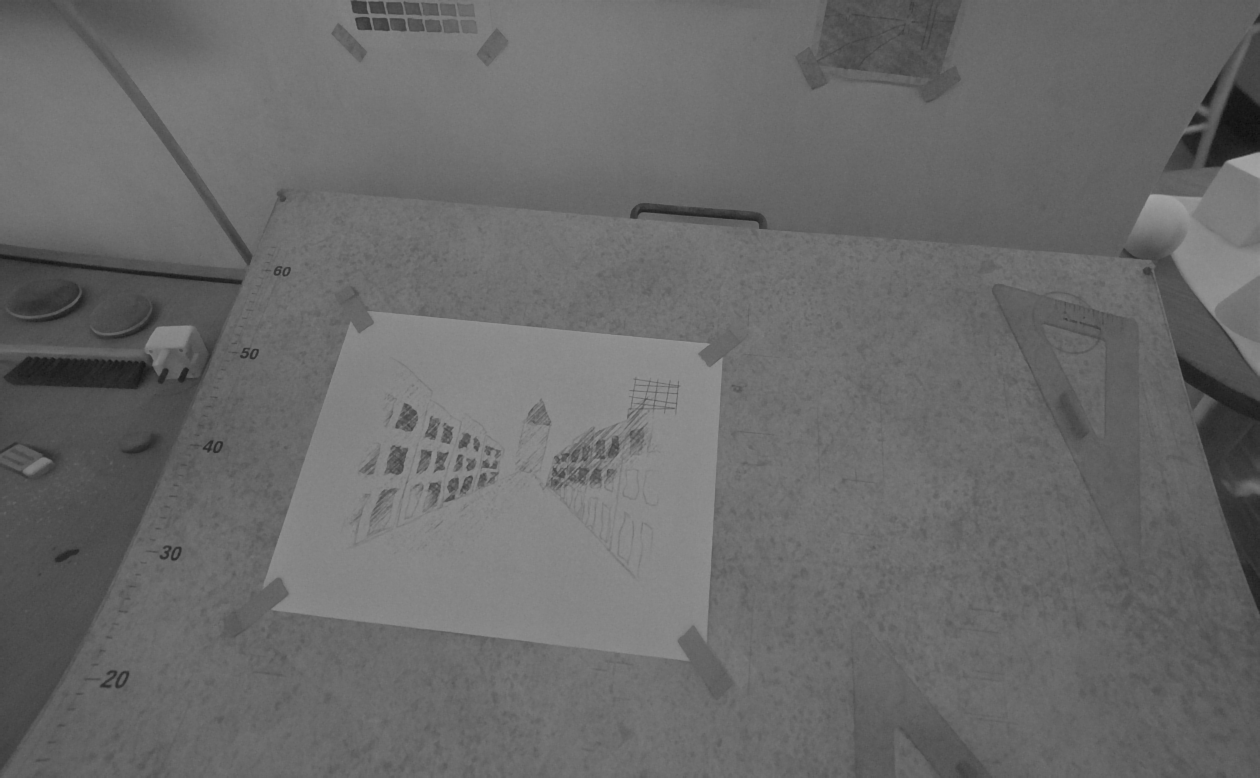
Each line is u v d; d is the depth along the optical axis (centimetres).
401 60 91.7
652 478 73.3
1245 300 98.0
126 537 81.4
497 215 89.4
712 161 95.4
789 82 88.1
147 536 71.7
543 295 84.0
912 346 80.1
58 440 90.1
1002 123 88.3
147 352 93.6
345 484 73.6
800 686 64.6
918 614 67.2
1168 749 62.1
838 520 71.3
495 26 87.8
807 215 98.7
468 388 78.4
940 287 83.5
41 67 98.6
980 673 64.9
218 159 103.6
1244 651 65.6
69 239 115.8
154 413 93.0
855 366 79.1
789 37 84.9
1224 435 120.7
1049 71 84.0
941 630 66.6
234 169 104.3
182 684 65.5
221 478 74.3
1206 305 102.6
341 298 83.7
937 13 81.4
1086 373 78.3
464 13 87.1
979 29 82.1
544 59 89.6
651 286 84.3
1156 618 66.8
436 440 75.6
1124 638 66.0
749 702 64.1
